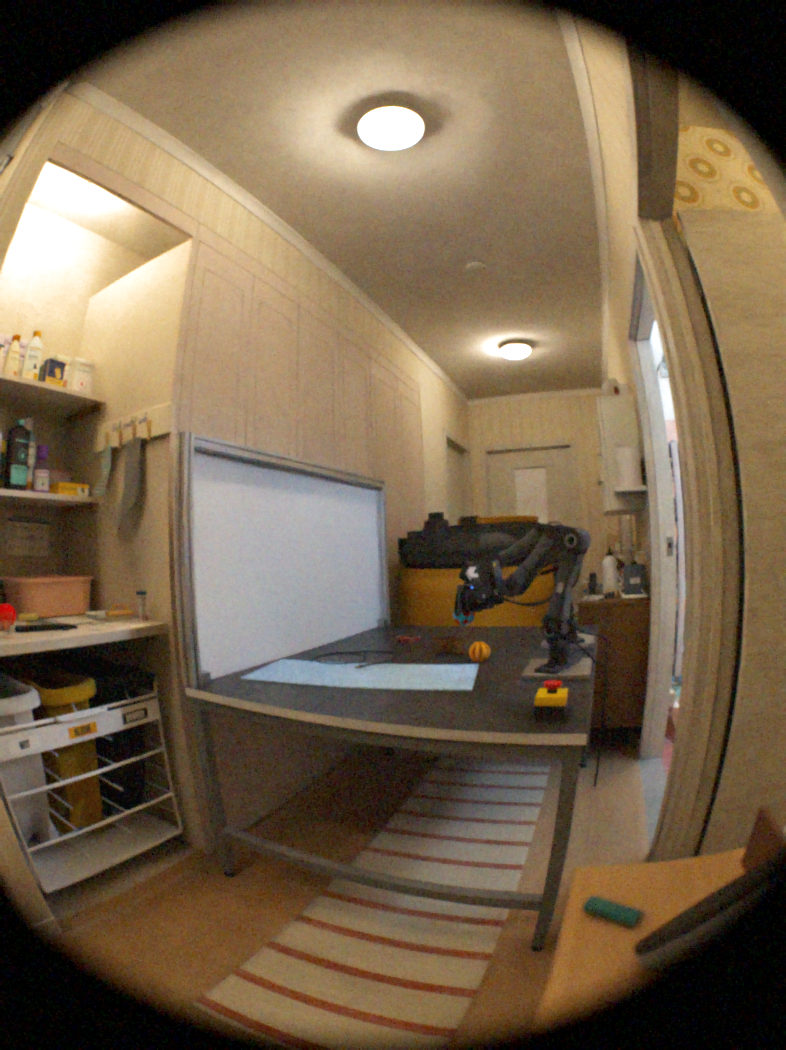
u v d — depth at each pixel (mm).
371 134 1355
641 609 2143
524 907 884
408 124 1303
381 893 1227
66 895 923
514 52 940
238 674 1504
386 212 1989
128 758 1367
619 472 2211
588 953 197
